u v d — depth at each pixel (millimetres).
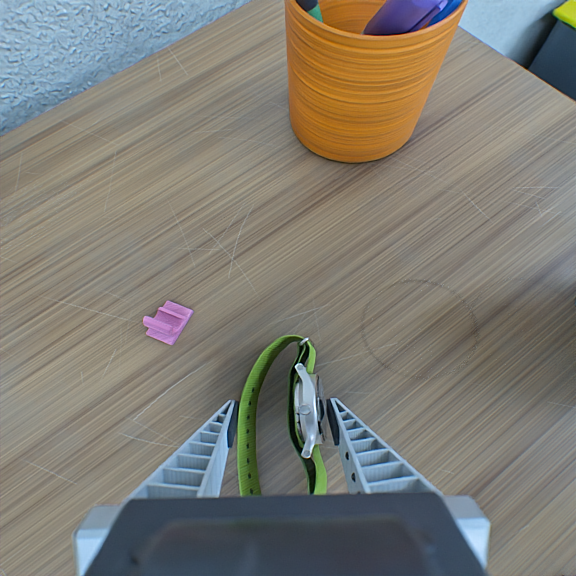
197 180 253
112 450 204
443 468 199
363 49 169
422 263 233
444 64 280
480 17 610
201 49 288
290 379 190
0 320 227
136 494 118
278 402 210
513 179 250
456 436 204
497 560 186
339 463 201
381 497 89
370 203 246
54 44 270
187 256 237
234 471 200
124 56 307
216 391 212
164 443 205
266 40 289
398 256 235
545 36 858
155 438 206
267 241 239
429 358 216
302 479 198
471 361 215
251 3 301
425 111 267
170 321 219
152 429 207
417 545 50
